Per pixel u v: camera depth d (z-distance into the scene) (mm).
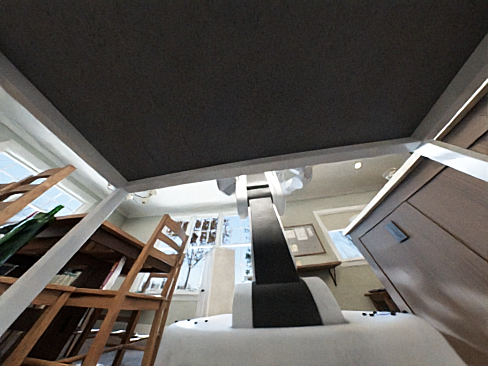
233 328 175
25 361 395
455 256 453
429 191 524
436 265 518
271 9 204
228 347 147
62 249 283
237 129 364
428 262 547
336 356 126
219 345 149
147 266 991
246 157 431
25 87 250
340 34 225
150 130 357
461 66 249
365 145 380
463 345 441
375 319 166
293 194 3383
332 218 2805
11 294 205
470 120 382
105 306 516
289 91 297
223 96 304
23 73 246
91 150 376
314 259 2246
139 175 475
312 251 2349
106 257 1071
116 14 201
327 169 2801
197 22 214
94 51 232
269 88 293
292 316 181
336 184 3144
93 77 262
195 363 139
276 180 581
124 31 216
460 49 229
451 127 426
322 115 336
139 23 211
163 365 150
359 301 1692
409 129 357
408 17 204
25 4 182
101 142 375
